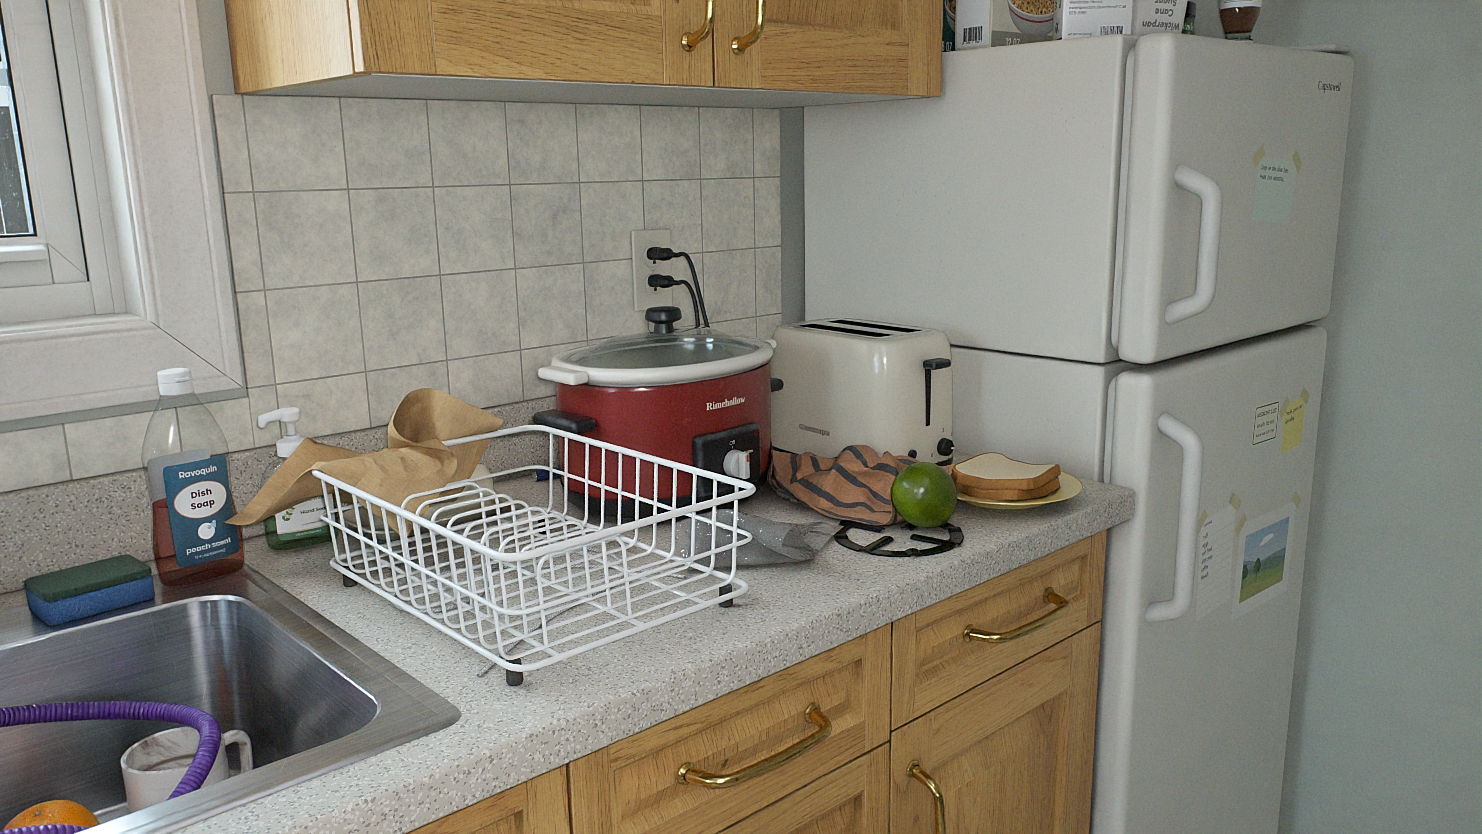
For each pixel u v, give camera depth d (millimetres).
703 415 1287
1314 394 1747
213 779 974
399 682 905
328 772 777
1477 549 1727
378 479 1129
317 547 1244
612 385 1267
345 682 924
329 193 1292
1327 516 1884
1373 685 1875
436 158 1374
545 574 1148
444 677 919
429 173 1371
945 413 1480
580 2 1122
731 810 1036
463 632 936
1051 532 1281
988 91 1478
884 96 1482
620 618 972
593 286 1560
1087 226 1405
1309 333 1708
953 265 1567
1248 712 1765
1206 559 1569
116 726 1060
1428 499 1766
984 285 1534
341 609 1066
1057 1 1461
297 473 1209
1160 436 1420
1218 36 1885
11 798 1007
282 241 1264
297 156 1261
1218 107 1389
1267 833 1908
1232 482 1590
